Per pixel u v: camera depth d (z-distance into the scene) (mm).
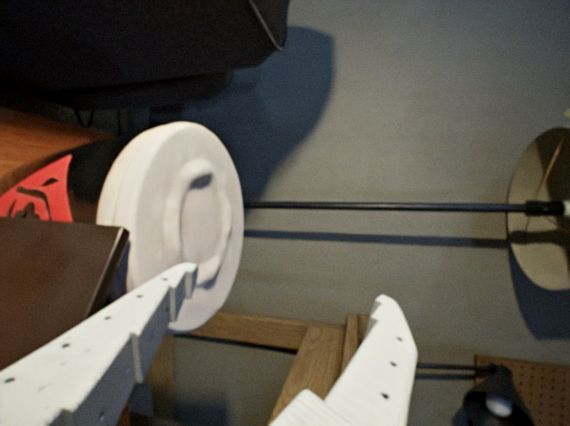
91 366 58
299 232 1024
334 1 948
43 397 50
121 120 1132
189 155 208
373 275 967
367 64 933
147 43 420
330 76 965
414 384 954
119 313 73
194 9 345
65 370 56
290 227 1031
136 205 161
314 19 967
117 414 66
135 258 160
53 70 509
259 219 1059
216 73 657
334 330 936
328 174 986
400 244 940
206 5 338
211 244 240
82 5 336
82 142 319
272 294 1064
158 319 81
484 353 896
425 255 922
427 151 903
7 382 53
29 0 327
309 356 784
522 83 829
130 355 69
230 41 416
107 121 1070
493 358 869
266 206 828
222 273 262
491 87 849
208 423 1167
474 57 856
